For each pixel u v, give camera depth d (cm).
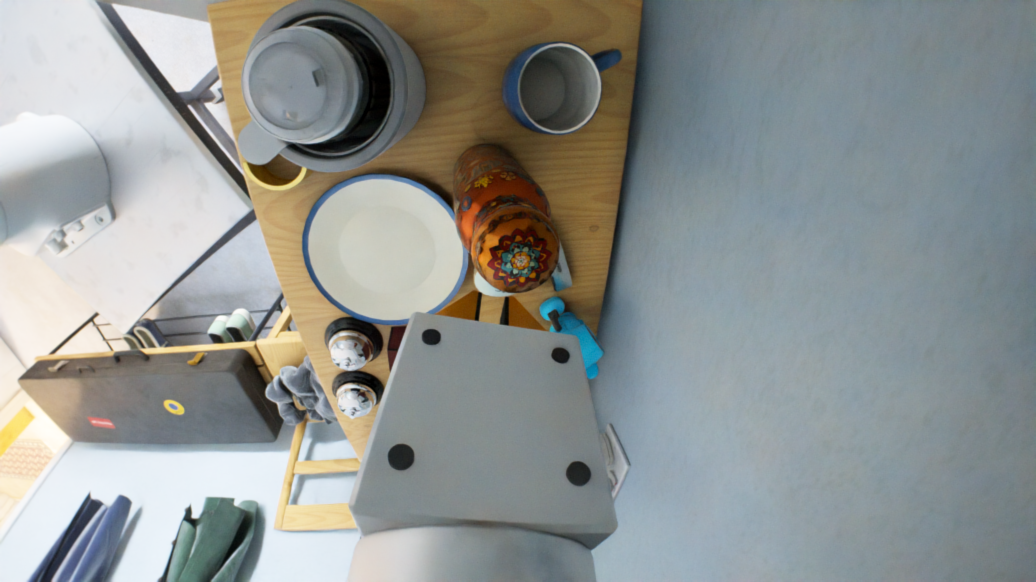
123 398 84.7
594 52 33.1
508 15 29.8
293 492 100.1
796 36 17.8
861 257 16.3
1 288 95.9
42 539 63.8
